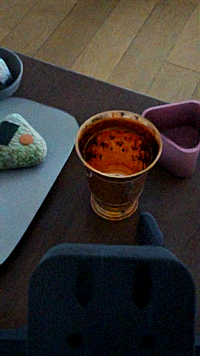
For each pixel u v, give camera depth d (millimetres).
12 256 546
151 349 133
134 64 1838
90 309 133
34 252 549
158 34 1943
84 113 673
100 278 133
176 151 579
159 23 1984
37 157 589
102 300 133
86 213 580
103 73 1807
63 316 133
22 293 521
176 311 133
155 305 133
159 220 576
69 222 572
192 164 594
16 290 522
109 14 2012
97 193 530
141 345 134
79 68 1820
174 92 1756
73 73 719
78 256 133
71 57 1855
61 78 713
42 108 656
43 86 702
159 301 133
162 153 603
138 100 689
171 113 626
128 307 133
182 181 609
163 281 133
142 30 1956
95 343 133
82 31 1946
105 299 133
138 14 2015
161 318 133
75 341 135
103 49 1885
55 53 1867
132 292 133
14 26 1956
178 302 133
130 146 551
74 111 675
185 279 133
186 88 1769
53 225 570
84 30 1950
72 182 606
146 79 1792
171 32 1952
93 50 1880
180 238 563
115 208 549
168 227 571
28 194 582
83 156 495
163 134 648
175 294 133
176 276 133
